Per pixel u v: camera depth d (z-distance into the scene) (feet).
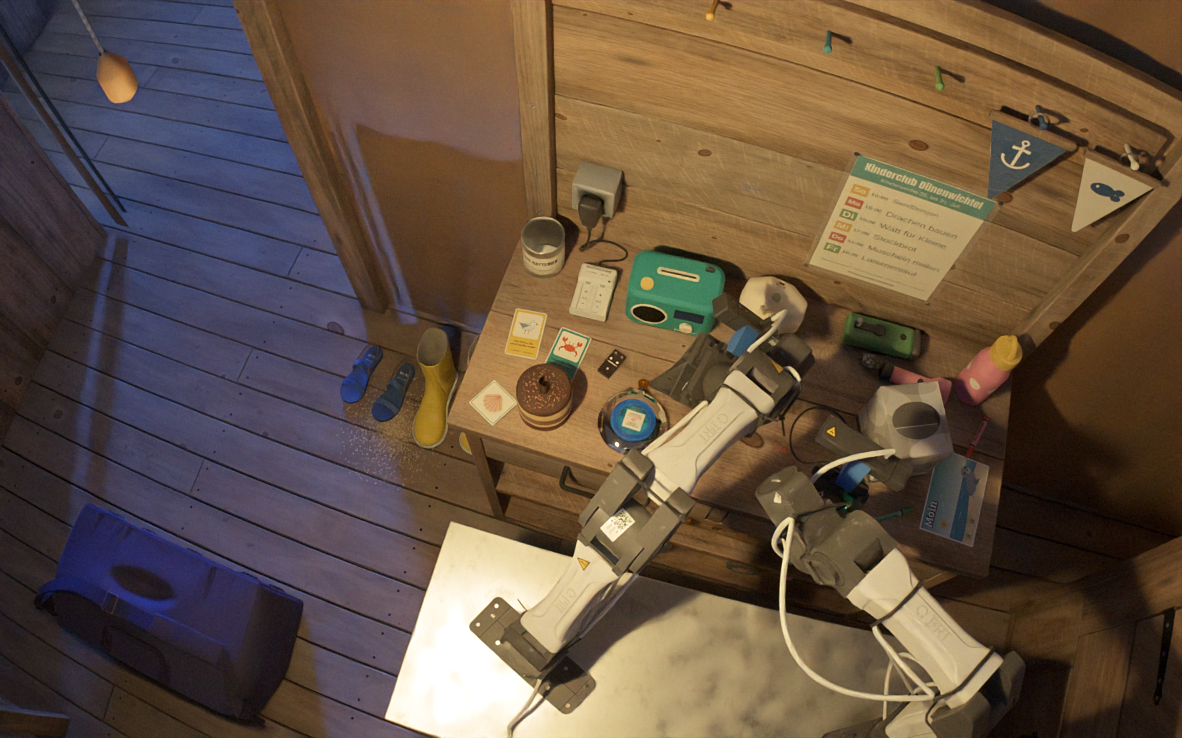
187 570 5.302
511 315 4.619
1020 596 6.162
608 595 3.472
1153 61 2.579
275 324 7.244
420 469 6.699
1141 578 4.256
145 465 6.691
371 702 5.920
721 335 4.554
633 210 4.447
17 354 6.728
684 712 3.780
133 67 8.710
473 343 6.324
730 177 3.933
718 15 2.965
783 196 3.923
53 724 5.320
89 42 8.976
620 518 2.992
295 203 7.783
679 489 2.870
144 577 5.285
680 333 4.560
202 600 5.215
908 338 4.421
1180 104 2.429
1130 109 2.584
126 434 6.808
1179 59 2.491
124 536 5.391
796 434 4.317
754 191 3.966
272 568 6.346
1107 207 2.902
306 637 6.122
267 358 7.107
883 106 3.160
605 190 4.103
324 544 6.436
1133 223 2.984
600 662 3.890
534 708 3.797
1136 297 3.824
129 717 5.770
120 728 5.724
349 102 4.749
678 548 6.230
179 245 7.616
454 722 3.765
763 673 3.851
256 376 7.037
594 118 3.863
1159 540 6.286
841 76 3.105
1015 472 6.344
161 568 5.281
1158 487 5.675
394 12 3.940
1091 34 2.675
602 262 4.715
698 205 4.227
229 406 6.921
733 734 3.728
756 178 3.873
